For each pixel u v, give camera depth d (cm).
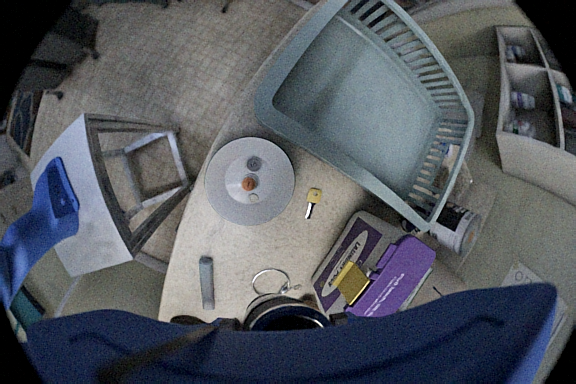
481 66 36.6
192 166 102.8
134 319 5.6
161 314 29.5
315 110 23.8
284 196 25.3
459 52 45.5
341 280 24.9
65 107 48.5
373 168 29.4
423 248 22.0
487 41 23.8
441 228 34.4
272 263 31.2
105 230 30.0
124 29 46.2
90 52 36.0
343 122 25.4
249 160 23.5
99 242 30.1
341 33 19.7
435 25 40.7
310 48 20.0
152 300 84.9
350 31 19.7
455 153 34.7
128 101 73.9
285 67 12.7
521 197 24.1
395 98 25.7
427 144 29.4
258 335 6.2
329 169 27.8
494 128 34.6
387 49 20.6
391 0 10.6
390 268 21.0
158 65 71.8
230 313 33.3
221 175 23.0
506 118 22.3
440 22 36.6
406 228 33.0
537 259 15.4
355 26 18.9
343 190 29.7
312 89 22.5
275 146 22.2
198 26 68.1
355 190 30.3
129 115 77.8
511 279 21.5
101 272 70.3
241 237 28.1
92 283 59.4
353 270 23.7
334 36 19.8
